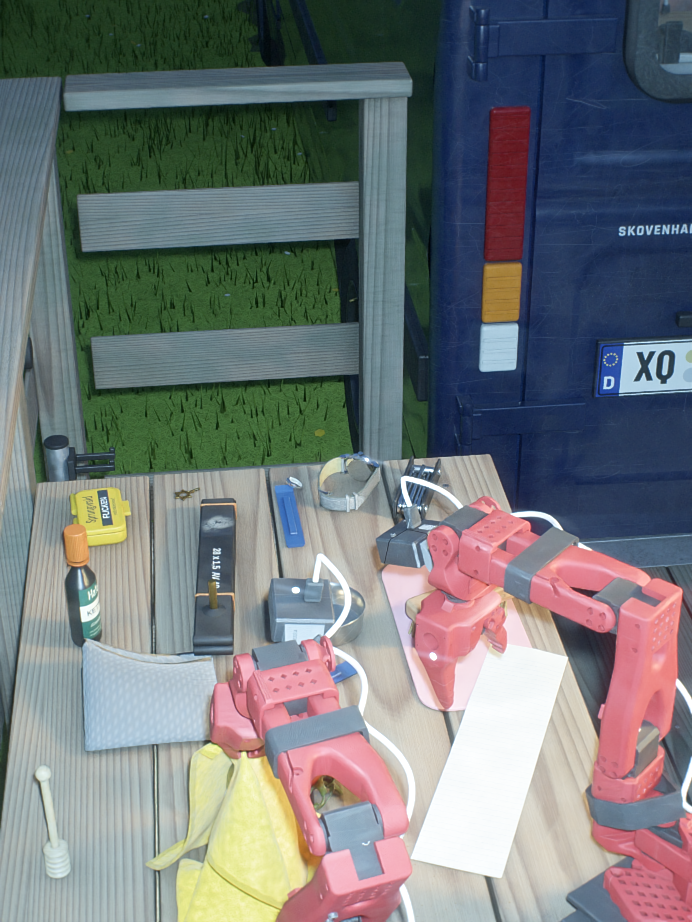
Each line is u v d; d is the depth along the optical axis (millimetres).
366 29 3458
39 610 1556
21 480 1793
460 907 1216
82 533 1447
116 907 1218
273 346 2711
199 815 1193
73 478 2264
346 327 2708
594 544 3076
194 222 2576
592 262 2772
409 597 1567
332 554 1639
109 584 1594
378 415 2727
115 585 1592
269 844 1135
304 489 1750
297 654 993
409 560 1223
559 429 2917
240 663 986
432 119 2643
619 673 1080
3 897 1227
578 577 1120
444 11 2531
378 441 2754
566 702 1429
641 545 3072
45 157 2108
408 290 3075
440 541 1145
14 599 1876
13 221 1911
